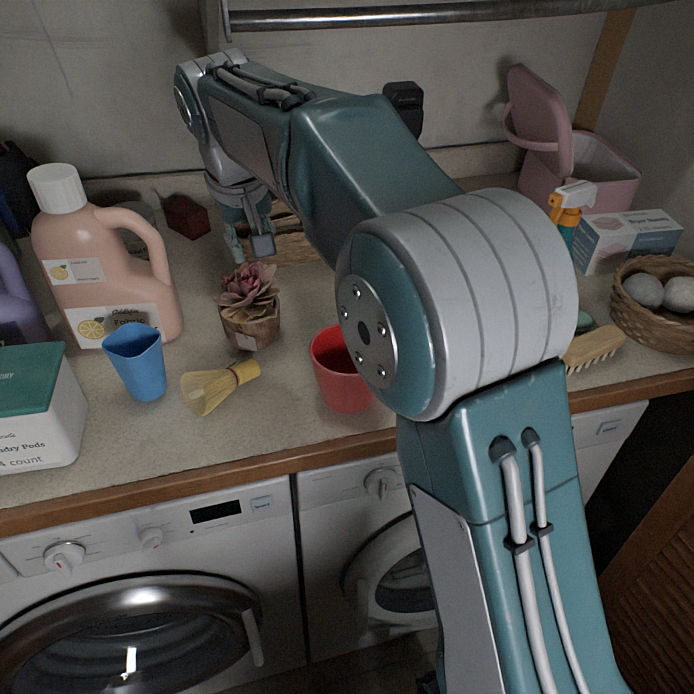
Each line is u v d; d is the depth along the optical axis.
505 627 0.261
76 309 0.784
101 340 0.829
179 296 0.952
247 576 0.948
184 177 1.133
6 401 0.620
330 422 0.755
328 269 1.024
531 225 0.237
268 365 0.834
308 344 0.871
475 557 0.261
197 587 0.871
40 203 0.699
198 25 1.005
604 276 1.025
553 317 0.237
